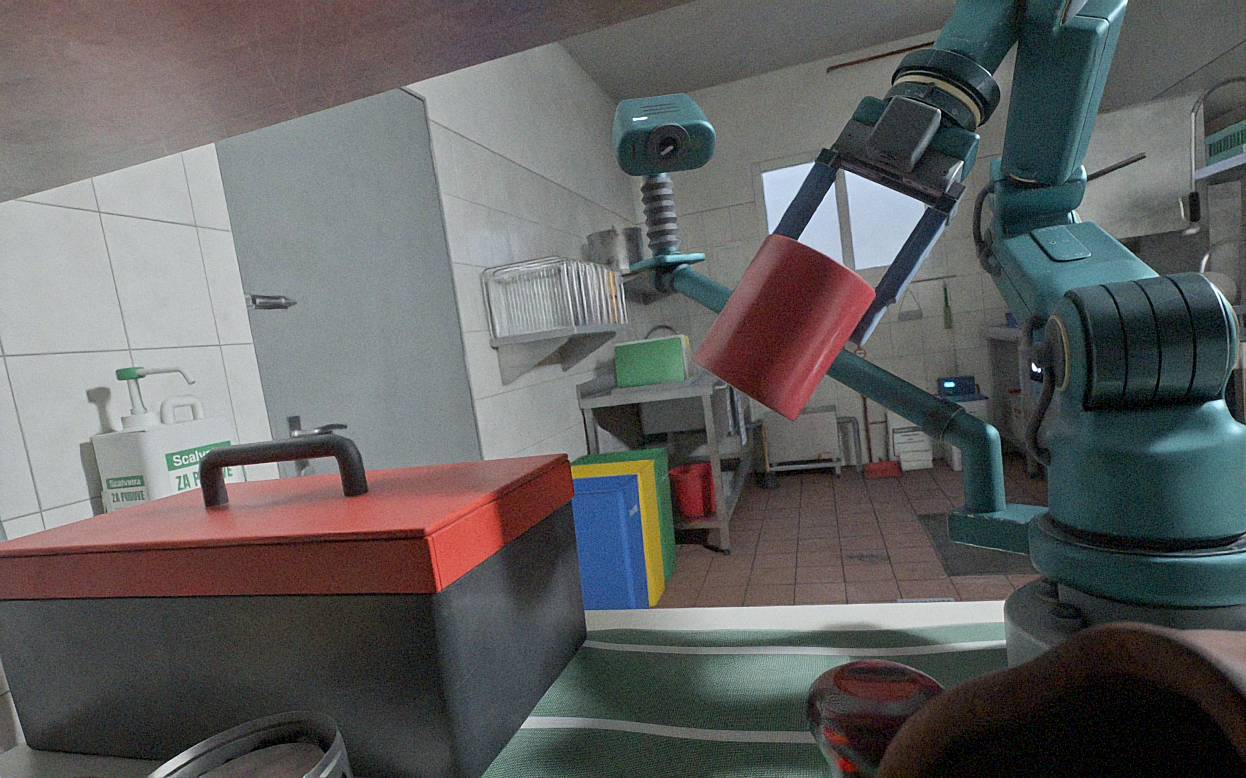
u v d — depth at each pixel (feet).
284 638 1.365
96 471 3.833
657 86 15.661
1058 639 1.247
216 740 1.145
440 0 0.780
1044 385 1.279
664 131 1.970
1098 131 10.136
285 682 1.386
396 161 7.094
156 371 3.703
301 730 1.179
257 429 4.963
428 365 7.274
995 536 1.545
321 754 1.091
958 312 15.336
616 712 1.503
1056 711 0.462
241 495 1.934
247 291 4.994
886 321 15.795
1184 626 1.149
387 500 1.527
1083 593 1.257
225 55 0.834
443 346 7.611
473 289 8.433
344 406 5.912
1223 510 1.115
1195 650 0.395
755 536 12.064
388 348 6.619
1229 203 9.819
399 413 6.678
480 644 1.344
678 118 1.992
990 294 15.102
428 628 1.245
